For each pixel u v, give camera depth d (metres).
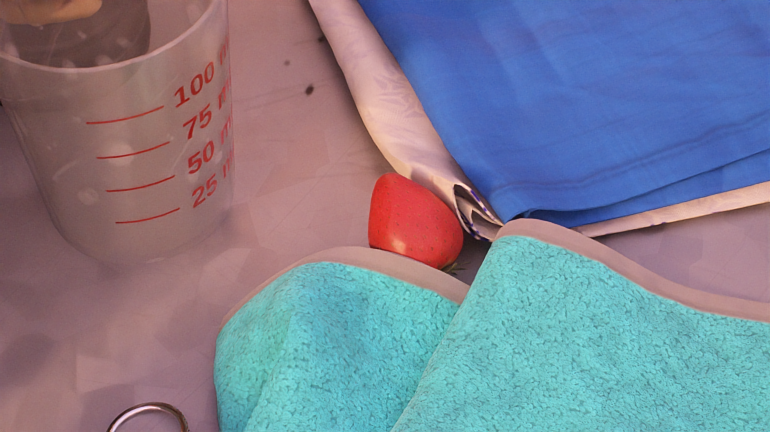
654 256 0.444
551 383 0.405
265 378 0.406
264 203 0.463
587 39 0.484
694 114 0.463
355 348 0.410
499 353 0.408
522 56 0.481
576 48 0.482
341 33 0.491
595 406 0.403
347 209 0.460
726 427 0.404
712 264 0.441
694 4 0.491
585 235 0.446
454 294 0.425
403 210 0.425
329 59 0.498
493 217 0.438
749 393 0.411
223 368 0.413
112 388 0.426
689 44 0.480
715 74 0.472
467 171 0.447
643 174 0.450
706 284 0.437
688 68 0.474
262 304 0.418
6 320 0.441
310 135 0.479
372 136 0.464
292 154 0.474
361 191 0.464
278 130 0.480
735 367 0.417
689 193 0.448
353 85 0.478
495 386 0.403
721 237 0.447
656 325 0.422
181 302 0.442
